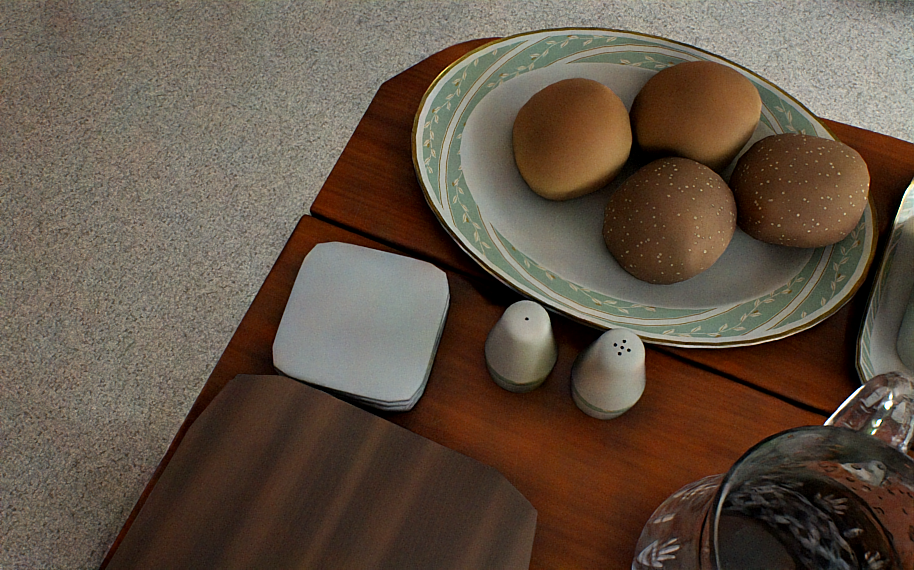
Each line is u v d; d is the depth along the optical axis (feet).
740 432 1.801
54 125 5.070
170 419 4.347
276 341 1.813
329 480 1.677
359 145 2.101
